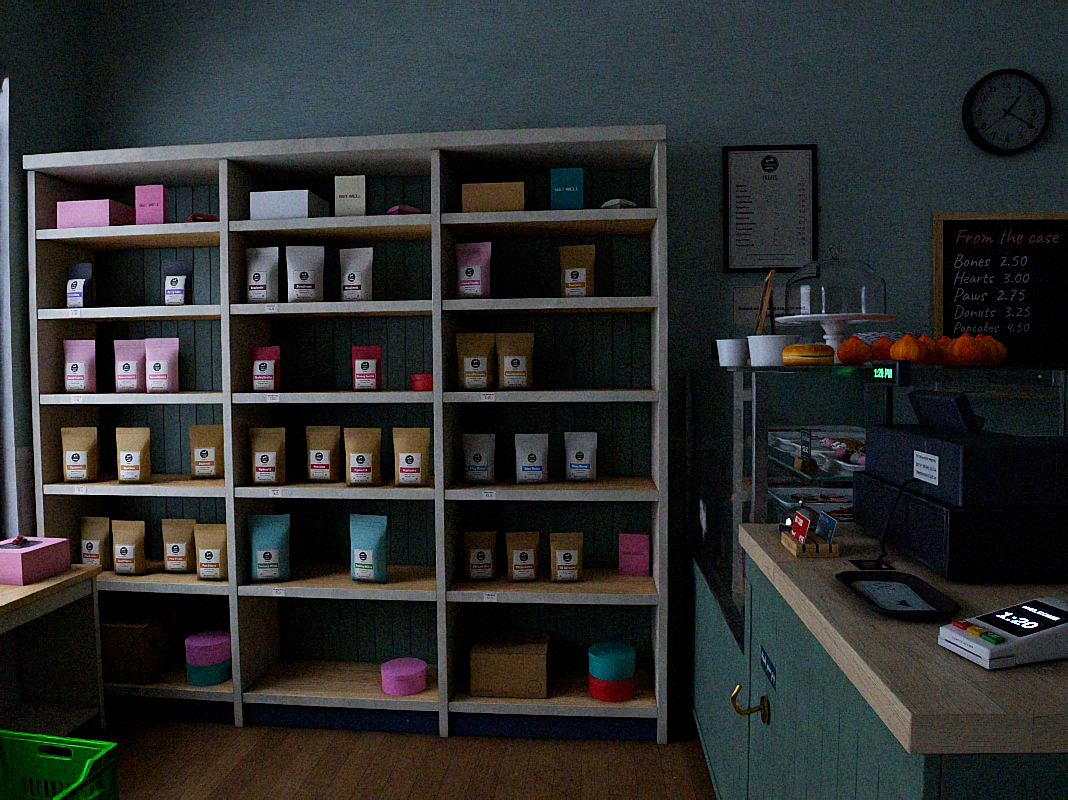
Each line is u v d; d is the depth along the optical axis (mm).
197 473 2687
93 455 2615
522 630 2760
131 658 2583
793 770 1138
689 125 2662
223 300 2474
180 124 2825
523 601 2429
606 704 2442
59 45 2704
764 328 2666
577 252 2574
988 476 1054
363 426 2783
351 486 2525
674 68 2659
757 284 2663
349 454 2507
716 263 2672
